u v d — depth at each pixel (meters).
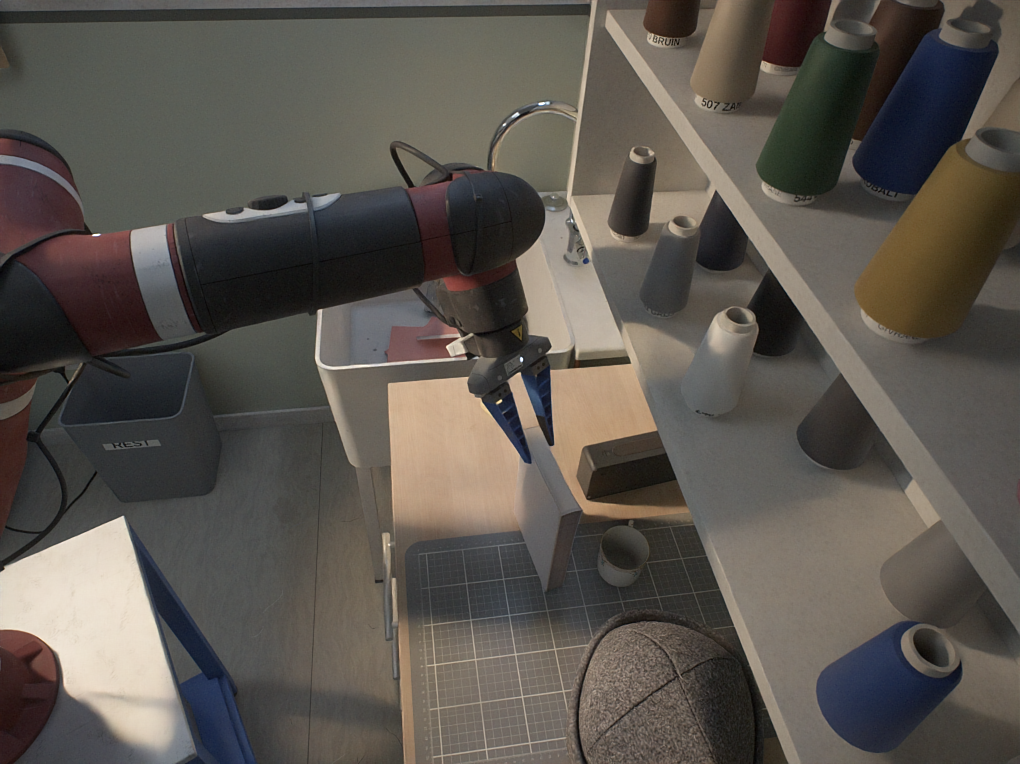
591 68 0.783
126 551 1.066
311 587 1.834
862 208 0.474
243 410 2.155
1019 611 0.280
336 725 1.598
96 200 1.578
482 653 0.838
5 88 1.378
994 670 0.483
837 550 0.546
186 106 1.454
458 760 0.755
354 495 2.041
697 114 0.567
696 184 0.918
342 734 1.585
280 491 2.043
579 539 0.953
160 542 1.912
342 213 0.535
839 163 0.448
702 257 0.777
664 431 0.631
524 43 1.457
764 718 0.796
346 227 0.532
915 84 0.431
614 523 0.973
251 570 1.863
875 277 0.365
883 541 0.553
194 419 1.873
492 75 1.497
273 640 1.732
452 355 0.851
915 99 0.433
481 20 1.411
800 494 0.582
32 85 1.381
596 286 1.416
